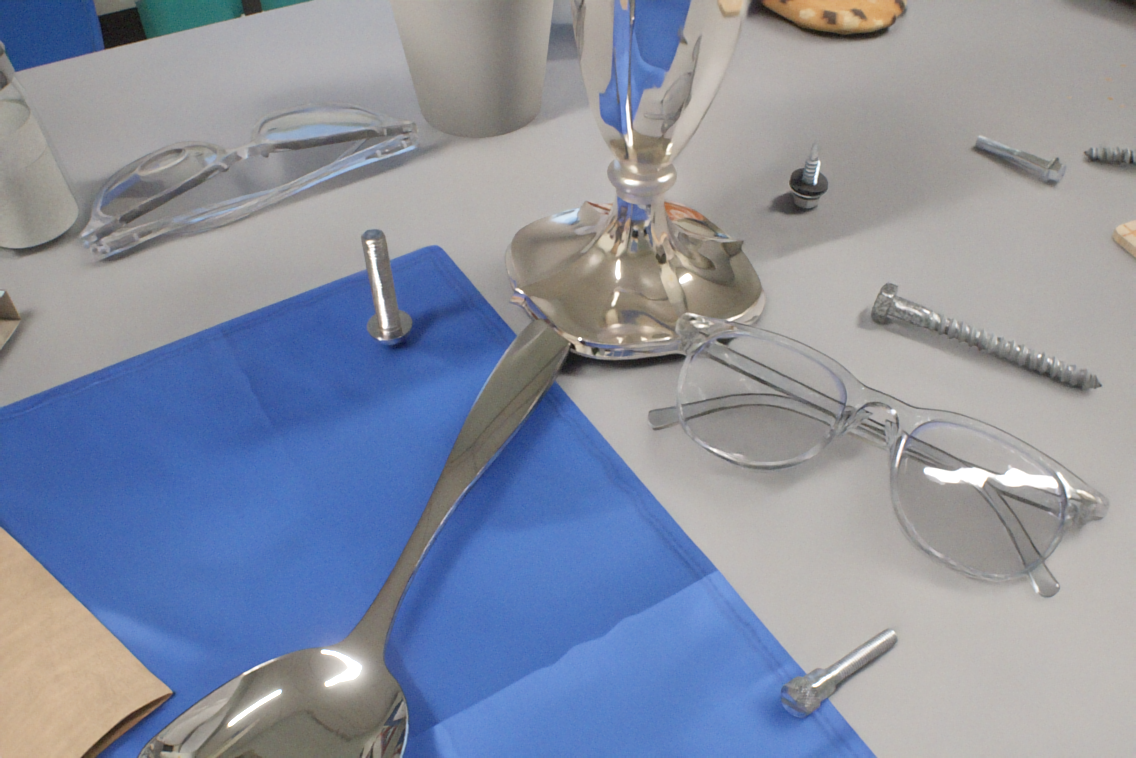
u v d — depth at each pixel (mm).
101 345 355
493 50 408
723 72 303
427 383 339
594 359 347
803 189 396
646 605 278
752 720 255
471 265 383
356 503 305
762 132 445
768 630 273
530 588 283
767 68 485
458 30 399
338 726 247
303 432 325
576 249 364
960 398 333
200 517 302
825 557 290
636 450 319
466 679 264
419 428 325
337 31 517
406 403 333
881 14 502
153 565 290
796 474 311
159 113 464
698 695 260
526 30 410
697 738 252
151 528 299
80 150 444
